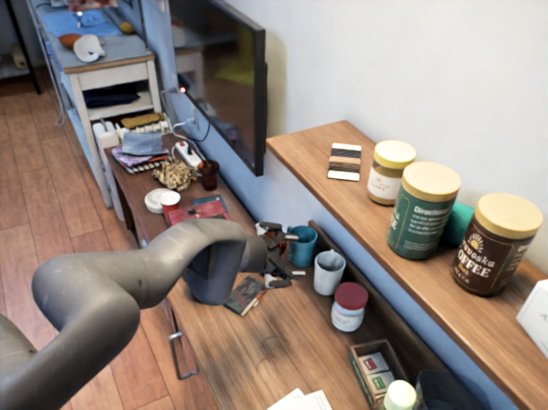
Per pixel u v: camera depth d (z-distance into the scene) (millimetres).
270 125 1488
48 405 480
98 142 2344
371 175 844
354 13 962
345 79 1059
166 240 656
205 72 1541
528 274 739
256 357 1101
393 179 814
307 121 1271
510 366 615
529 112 684
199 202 1906
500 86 714
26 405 458
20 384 451
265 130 1407
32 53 4283
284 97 1346
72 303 495
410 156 799
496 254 643
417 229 712
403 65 883
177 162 2061
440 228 715
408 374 1075
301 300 1232
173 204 1742
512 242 623
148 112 3122
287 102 1339
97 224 2765
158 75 2573
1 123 3618
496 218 624
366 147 1011
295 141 1024
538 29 635
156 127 2452
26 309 2291
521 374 606
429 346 1089
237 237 716
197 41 1517
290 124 1364
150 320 2255
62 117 3705
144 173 2068
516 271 744
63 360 471
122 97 2585
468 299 699
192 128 2297
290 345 1127
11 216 2805
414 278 728
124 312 510
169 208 1753
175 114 2506
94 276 524
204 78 1568
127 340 530
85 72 2326
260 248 874
